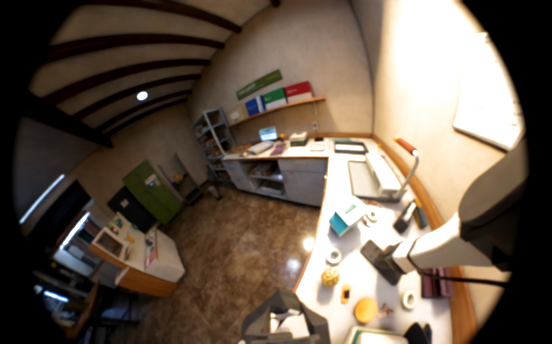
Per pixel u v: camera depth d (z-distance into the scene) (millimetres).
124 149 979
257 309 104
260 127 1658
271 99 1143
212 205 2187
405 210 193
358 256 213
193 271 902
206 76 1299
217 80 1306
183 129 2458
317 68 693
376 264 148
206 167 3415
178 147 2439
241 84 1232
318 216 1268
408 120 220
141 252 525
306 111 1137
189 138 2705
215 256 1119
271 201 1794
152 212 1559
